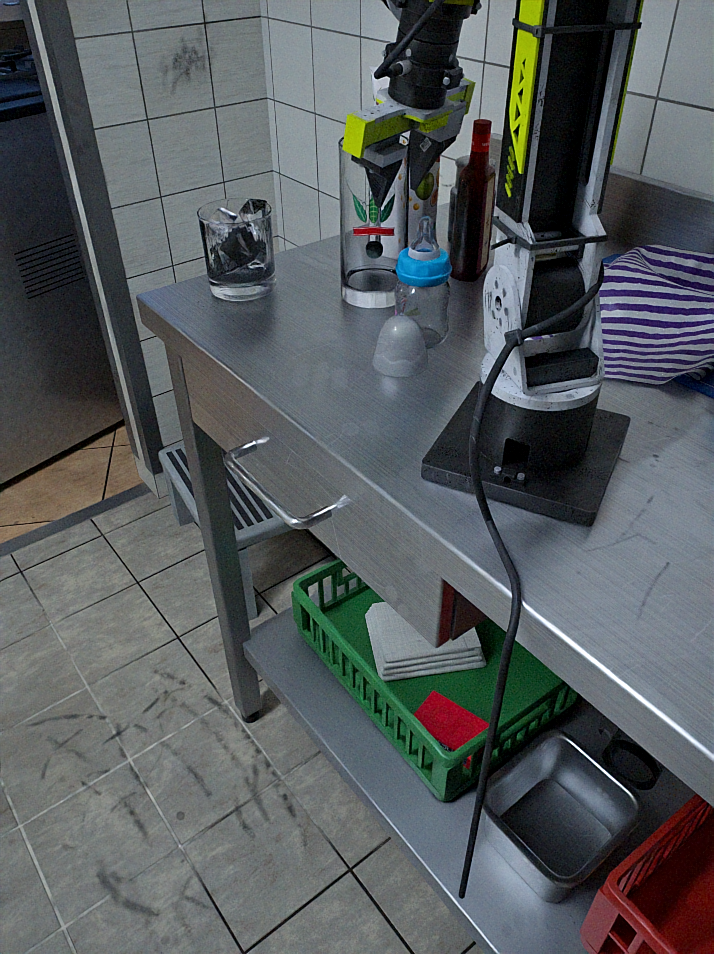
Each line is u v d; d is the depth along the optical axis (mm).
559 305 546
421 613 667
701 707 446
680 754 441
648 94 928
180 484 1652
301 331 818
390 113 685
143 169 1504
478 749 1020
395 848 1252
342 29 1321
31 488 2000
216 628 1622
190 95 1487
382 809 1057
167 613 1656
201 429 998
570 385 561
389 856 1242
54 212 1776
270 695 1488
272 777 1353
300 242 1712
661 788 1077
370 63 1299
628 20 452
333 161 1494
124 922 1167
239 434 847
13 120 1620
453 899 964
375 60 1286
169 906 1184
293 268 948
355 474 628
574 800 1061
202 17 1427
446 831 1032
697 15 846
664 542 556
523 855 940
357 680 1213
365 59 1305
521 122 480
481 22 1083
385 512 613
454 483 603
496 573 533
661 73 905
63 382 1985
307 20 1387
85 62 1343
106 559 1789
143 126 1462
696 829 1004
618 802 990
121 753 1393
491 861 1000
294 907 1181
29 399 1928
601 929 860
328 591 1380
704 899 948
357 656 1117
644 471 622
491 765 1084
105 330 1733
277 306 866
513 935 930
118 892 1201
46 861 1241
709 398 706
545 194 541
